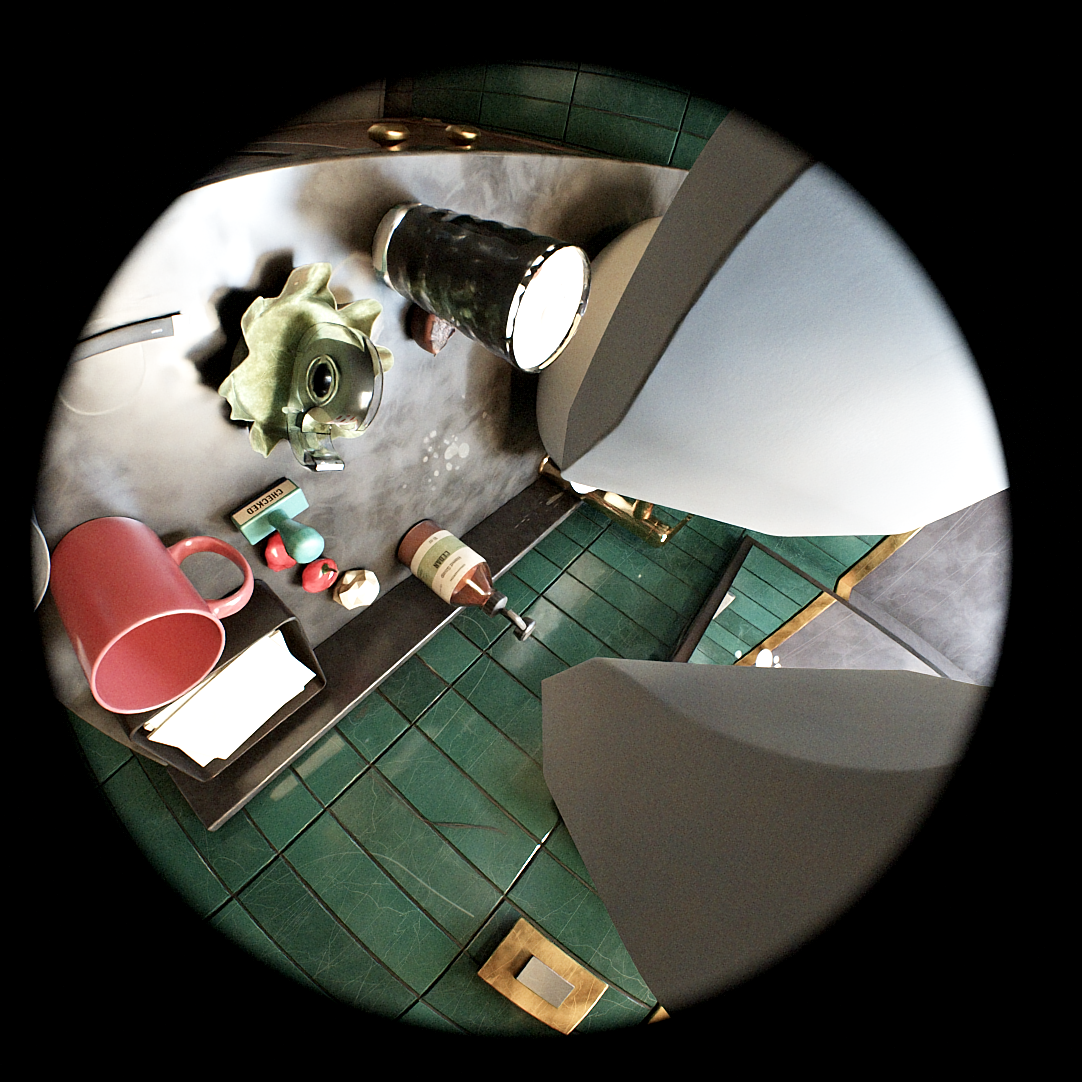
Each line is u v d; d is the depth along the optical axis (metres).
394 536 0.523
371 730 0.494
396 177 0.258
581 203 0.418
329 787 0.448
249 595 0.274
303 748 0.453
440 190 0.289
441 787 0.468
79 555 0.210
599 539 0.744
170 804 0.400
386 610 0.572
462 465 0.551
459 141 0.331
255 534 0.322
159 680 0.247
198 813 0.386
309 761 0.460
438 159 0.271
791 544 0.809
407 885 0.402
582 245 0.467
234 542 0.335
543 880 0.424
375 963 0.351
